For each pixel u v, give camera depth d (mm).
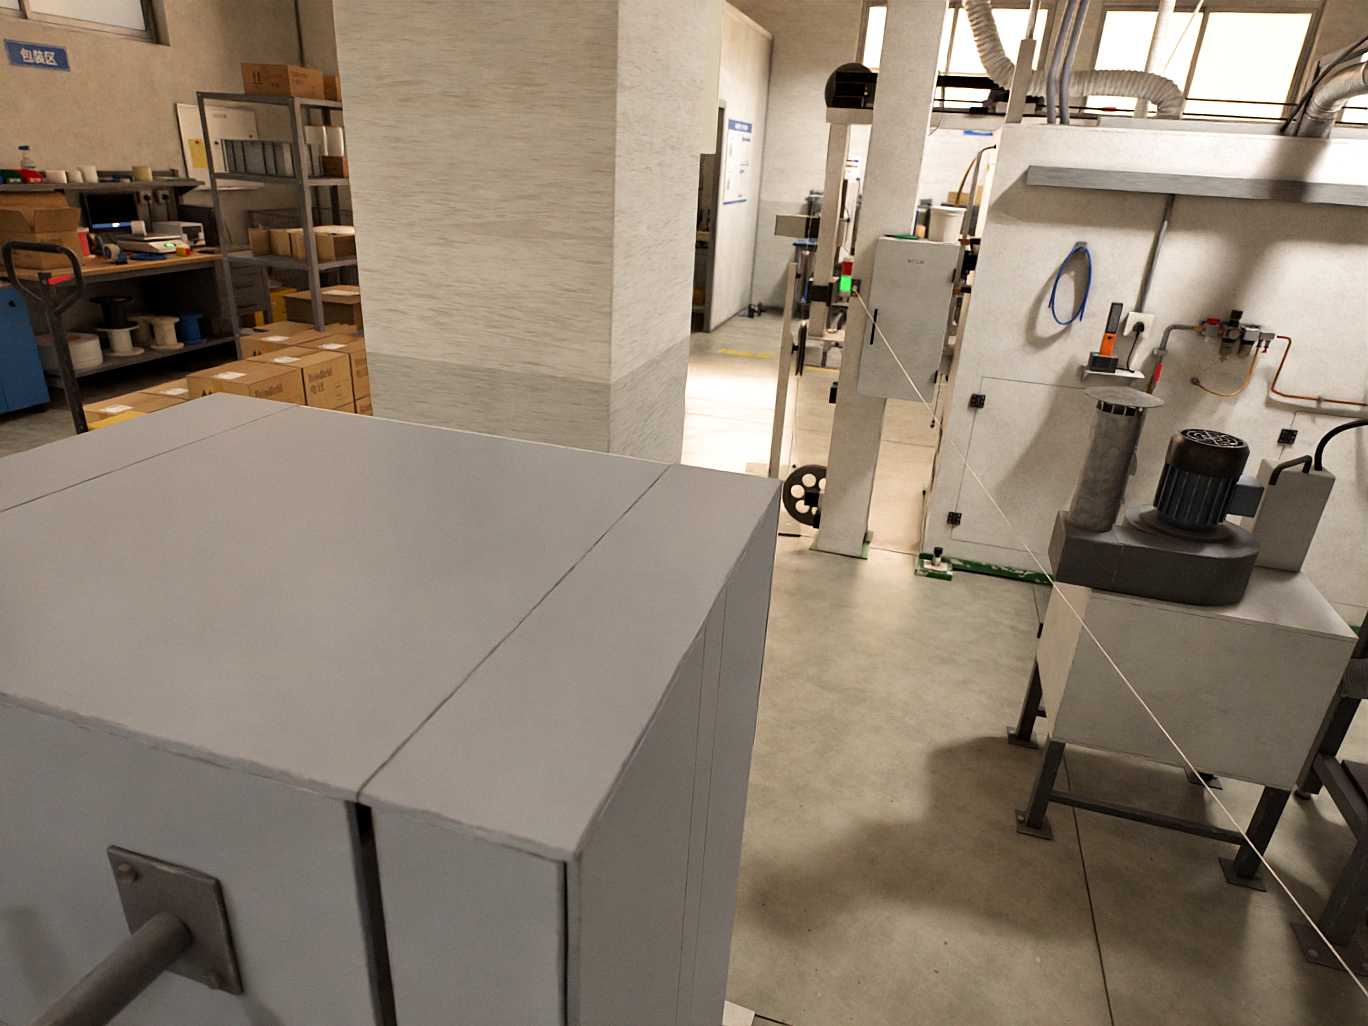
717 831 1055
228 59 6650
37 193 5234
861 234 3319
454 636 710
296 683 637
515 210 1686
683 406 2356
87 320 5889
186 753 572
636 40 1596
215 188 4546
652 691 653
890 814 2334
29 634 677
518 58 1575
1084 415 3385
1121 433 1934
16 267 4995
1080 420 3396
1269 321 3085
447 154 1683
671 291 2067
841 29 8766
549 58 1559
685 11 1832
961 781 2476
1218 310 3118
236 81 6757
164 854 624
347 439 1147
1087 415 3381
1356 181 2862
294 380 3854
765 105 9185
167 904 636
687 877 897
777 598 3440
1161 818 2201
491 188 1683
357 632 707
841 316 7992
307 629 707
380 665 665
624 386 1851
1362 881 1926
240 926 631
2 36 5084
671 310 2092
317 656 671
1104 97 8469
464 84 1622
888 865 2164
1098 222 3124
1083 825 2337
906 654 3102
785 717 2712
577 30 1527
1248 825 2374
